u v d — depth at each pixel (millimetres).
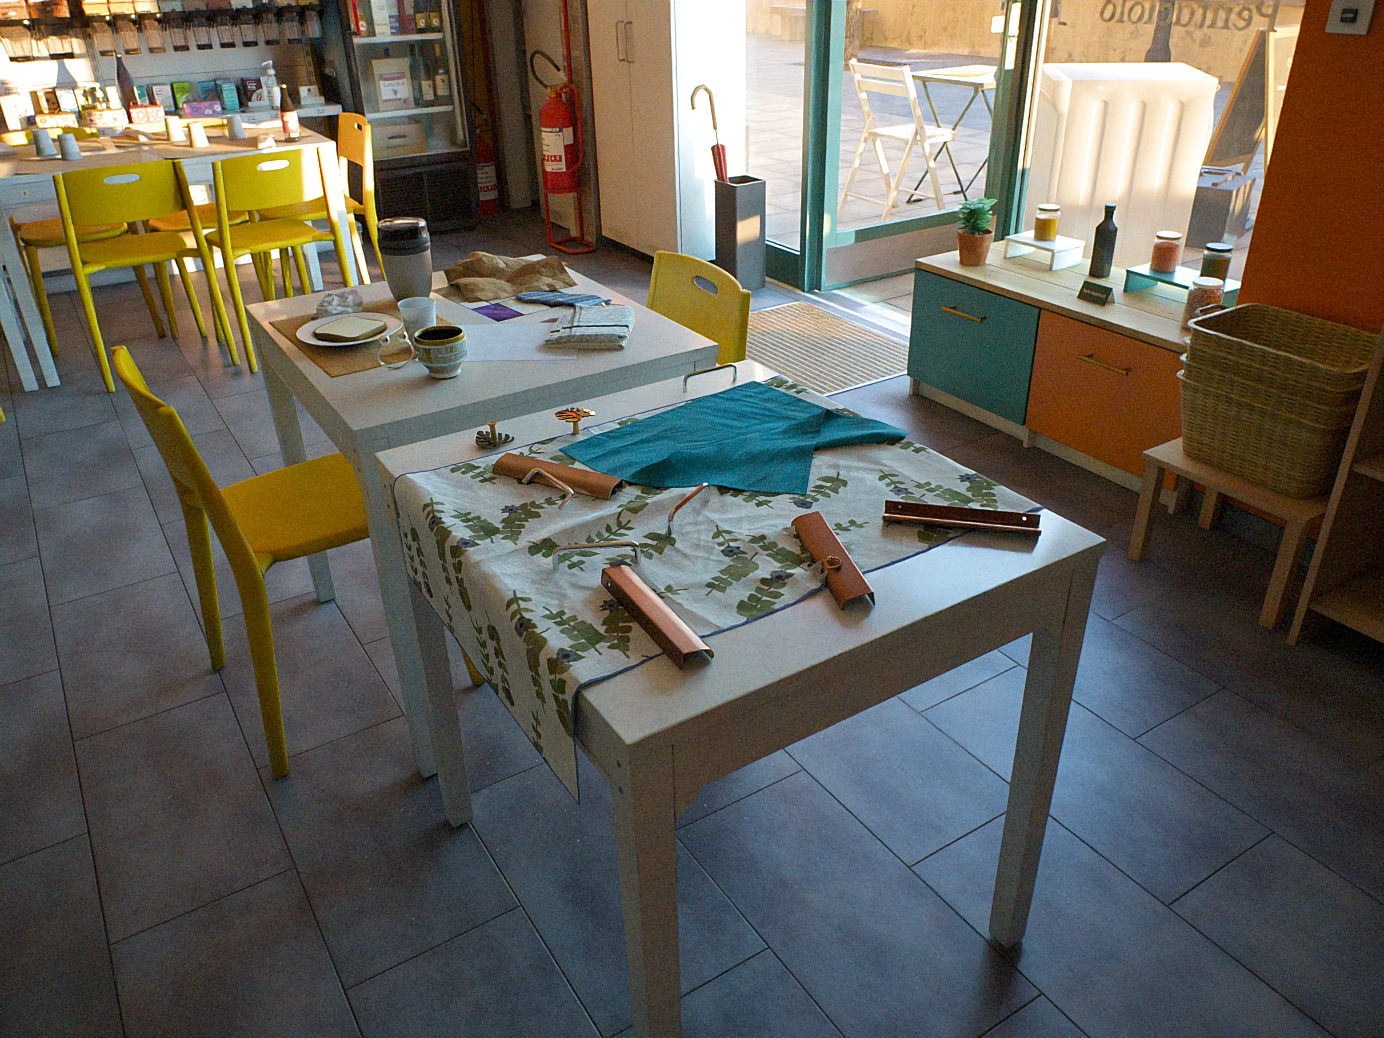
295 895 1823
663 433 1657
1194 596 2578
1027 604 1319
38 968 1702
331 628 2526
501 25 5903
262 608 1925
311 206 4501
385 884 1840
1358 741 2113
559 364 1937
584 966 1687
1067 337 3047
